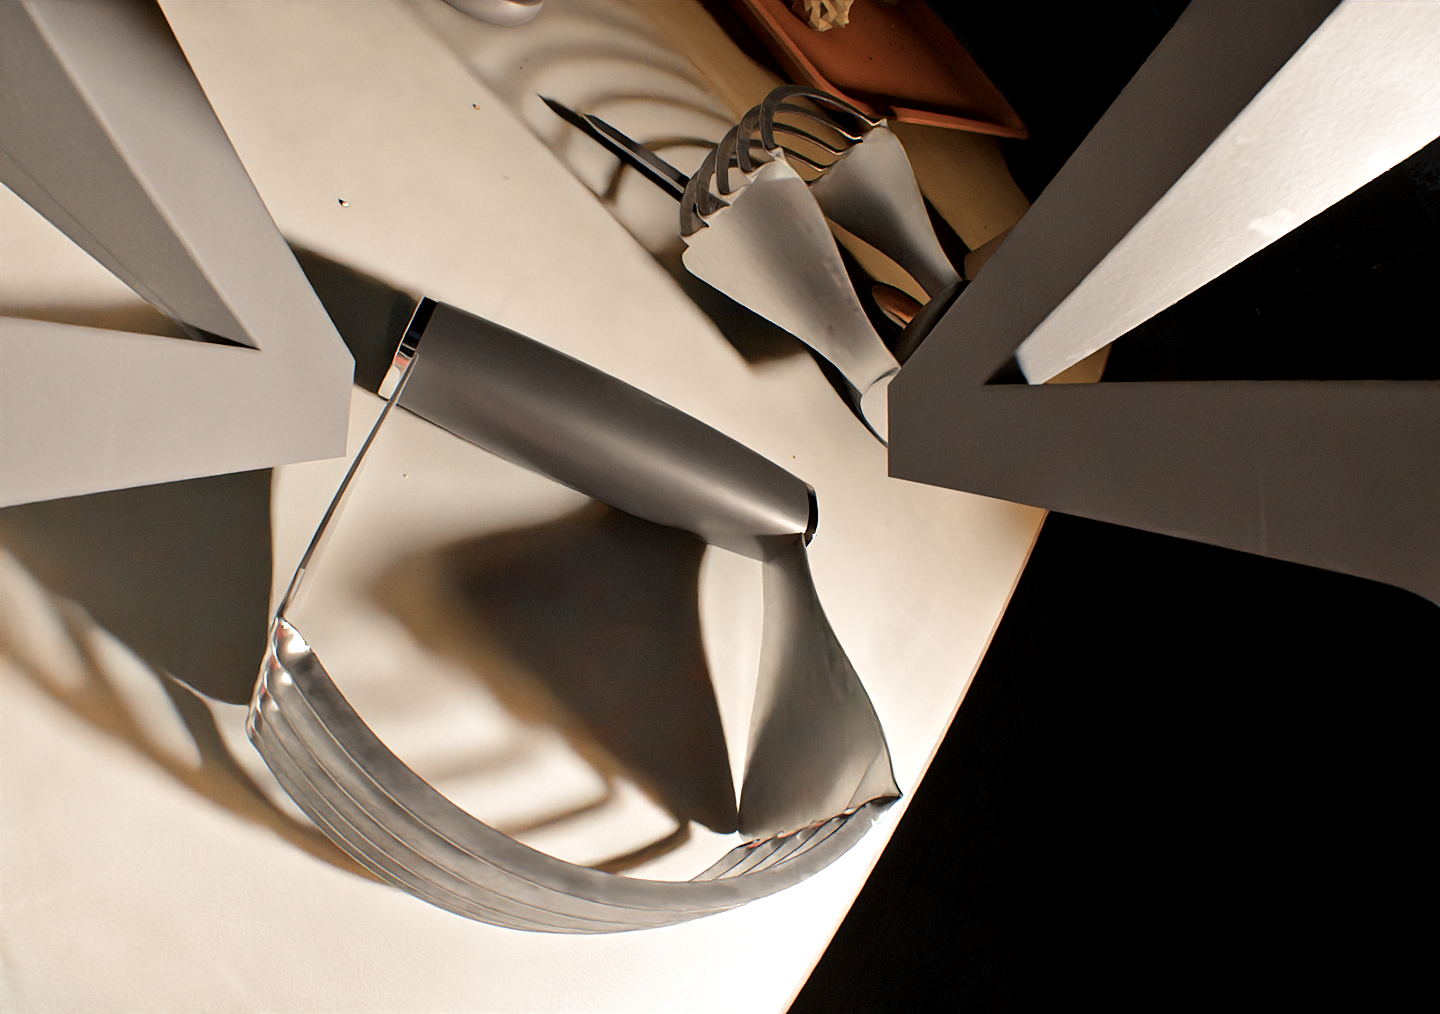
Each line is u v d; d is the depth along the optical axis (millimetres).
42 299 129
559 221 233
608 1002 143
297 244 174
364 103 205
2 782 96
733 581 214
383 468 166
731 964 163
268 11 196
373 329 178
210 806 116
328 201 184
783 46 360
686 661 193
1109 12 3906
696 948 160
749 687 201
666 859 166
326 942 118
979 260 389
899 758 223
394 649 151
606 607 186
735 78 351
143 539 127
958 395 65
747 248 234
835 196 326
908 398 75
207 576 133
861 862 198
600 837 159
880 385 237
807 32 434
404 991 122
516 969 136
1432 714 3703
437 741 148
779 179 216
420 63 227
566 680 171
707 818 177
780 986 167
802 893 182
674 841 169
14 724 101
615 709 176
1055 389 52
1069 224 50
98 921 96
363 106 204
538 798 155
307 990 112
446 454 177
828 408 274
